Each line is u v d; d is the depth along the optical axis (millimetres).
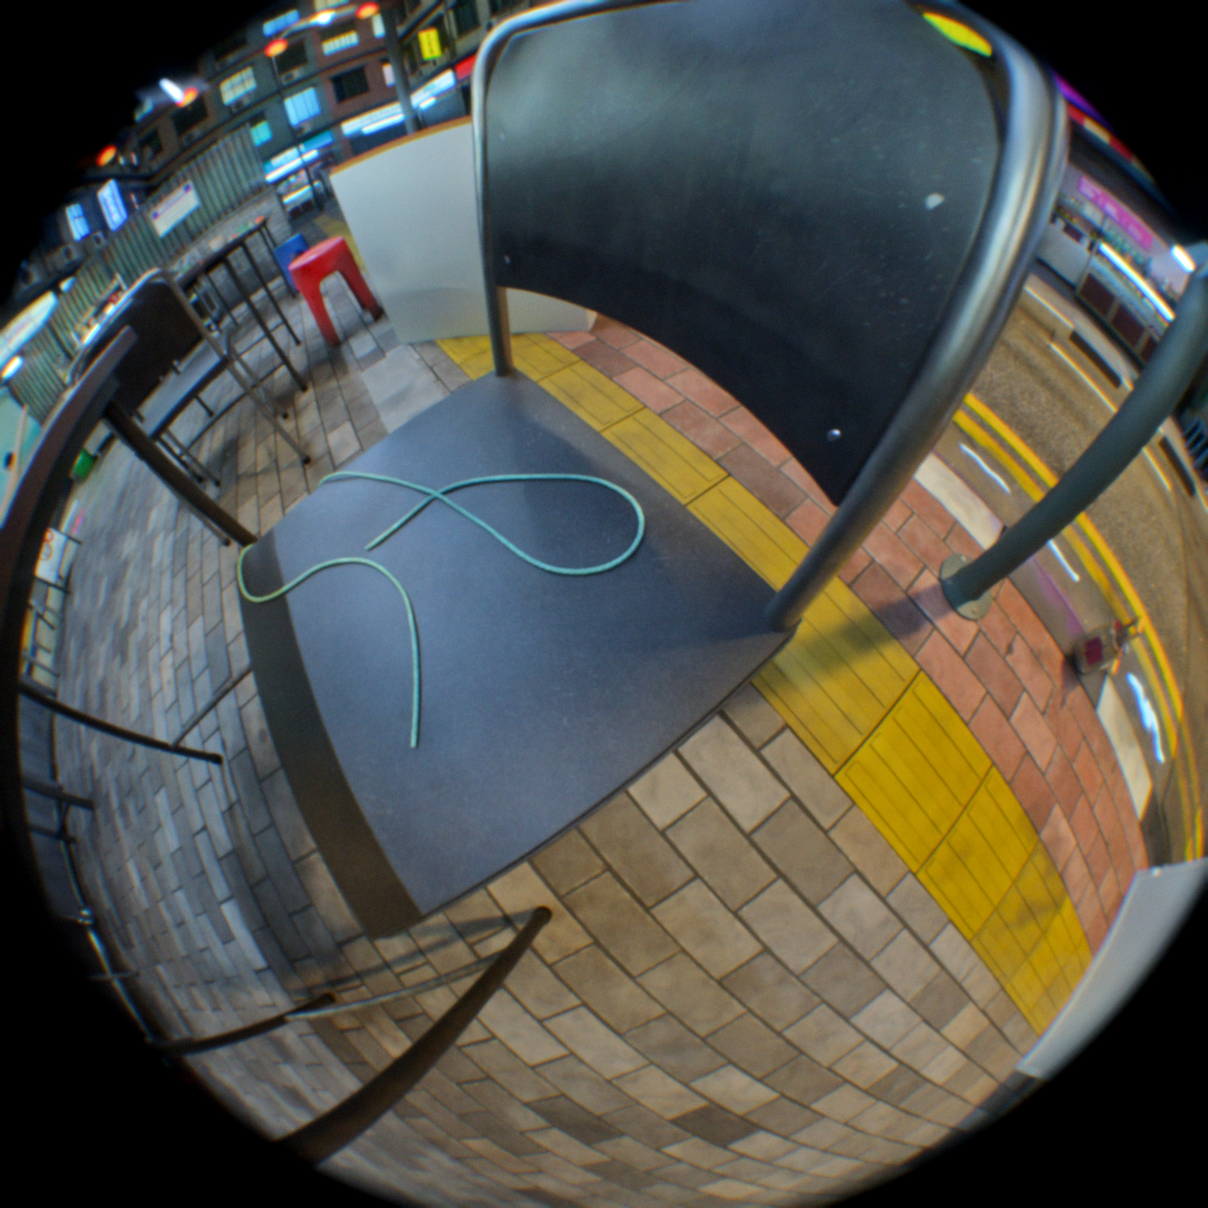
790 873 548
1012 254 55
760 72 74
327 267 1113
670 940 512
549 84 134
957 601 719
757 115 95
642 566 295
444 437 371
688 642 268
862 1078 256
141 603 902
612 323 1234
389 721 254
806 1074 305
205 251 1821
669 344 241
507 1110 290
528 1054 389
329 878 558
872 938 457
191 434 1370
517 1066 370
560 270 264
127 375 402
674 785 639
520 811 226
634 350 1150
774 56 62
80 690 727
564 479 334
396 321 1218
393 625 286
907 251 91
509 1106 299
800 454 193
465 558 308
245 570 323
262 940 449
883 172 77
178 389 652
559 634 276
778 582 788
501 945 515
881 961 425
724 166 129
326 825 218
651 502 318
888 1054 281
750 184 127
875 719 654
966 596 713
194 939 379
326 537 330
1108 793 419
